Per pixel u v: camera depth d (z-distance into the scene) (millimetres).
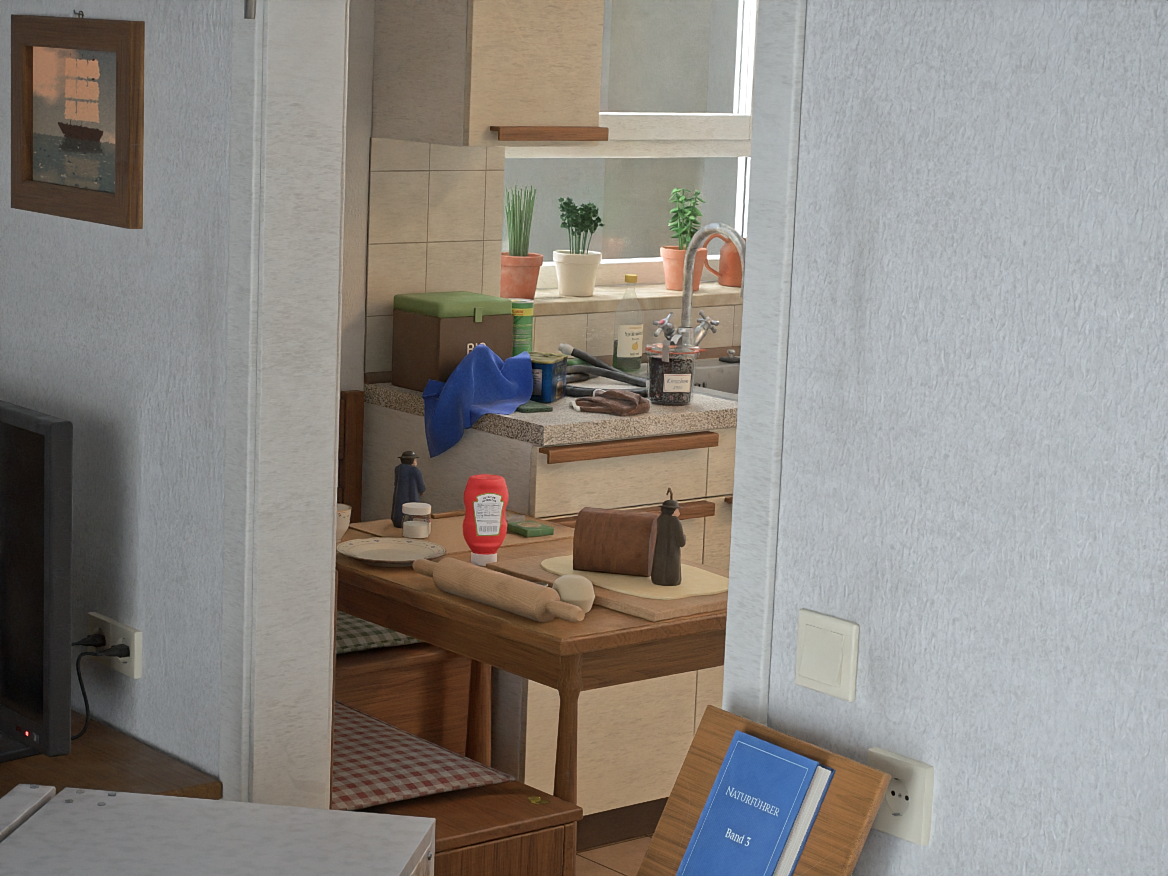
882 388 2468
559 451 4782
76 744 3598
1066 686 2318
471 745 4807
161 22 3462
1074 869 2328
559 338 5534
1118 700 2273
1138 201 2214
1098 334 2259
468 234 5327
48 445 3275
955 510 2407
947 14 2367
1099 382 2262
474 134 4890
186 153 3438
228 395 3376
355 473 5186
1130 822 2273
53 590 3305
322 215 3357
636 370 5551
